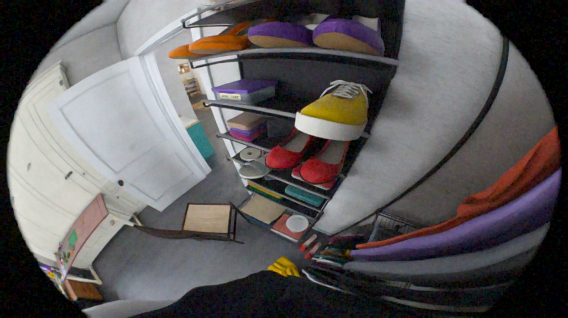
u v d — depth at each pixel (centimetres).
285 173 62.2
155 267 108.7
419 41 15.3
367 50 12.7
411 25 12.4
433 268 9.6
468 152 27.2
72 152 63.7
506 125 12.9
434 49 14.7
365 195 69.7
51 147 37.5
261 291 15.3
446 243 11.5
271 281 24.5
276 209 115.9
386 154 46.8
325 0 10.3
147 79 85.4
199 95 528.6
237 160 64.3
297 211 79.2
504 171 18.9
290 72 39.5
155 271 104.5
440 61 16.3
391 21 13.9
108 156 88.3
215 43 17.8
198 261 125.5
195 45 16.7
